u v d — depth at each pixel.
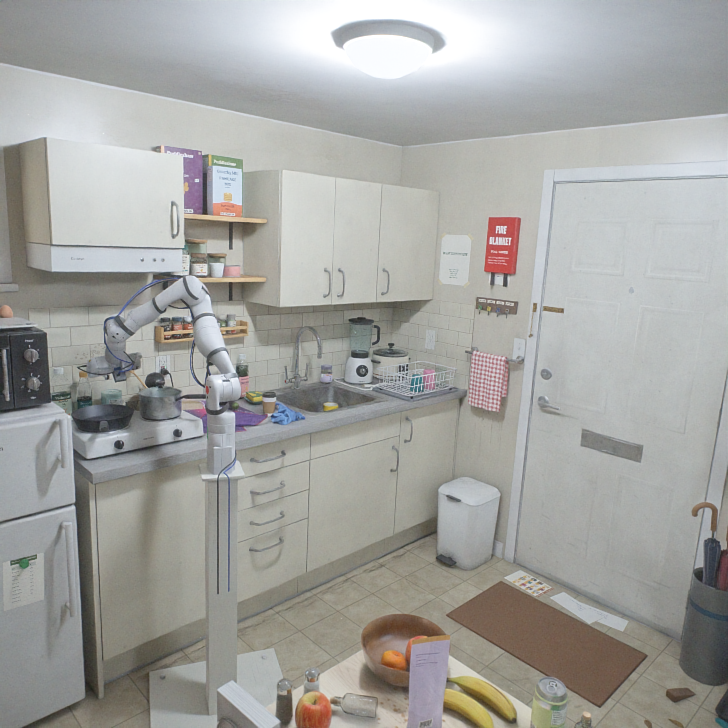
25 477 1.921
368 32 1.609
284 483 2.665
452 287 3.477
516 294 3.179
